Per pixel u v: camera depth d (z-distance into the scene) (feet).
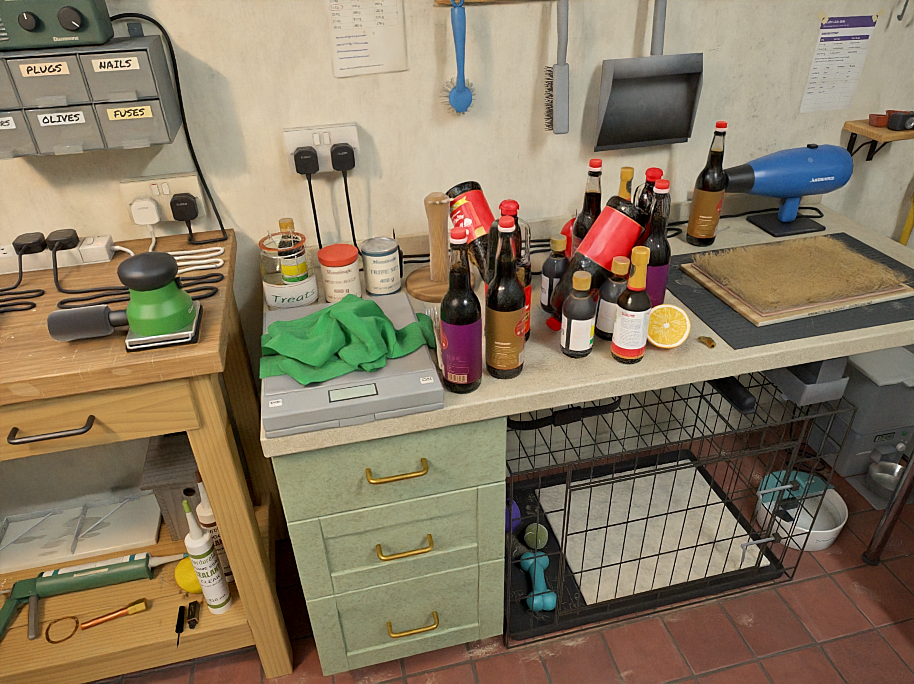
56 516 5.350
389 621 4.448
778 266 4.496
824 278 4.405
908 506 6.137
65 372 3.163
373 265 4.376
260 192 4.617
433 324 4.201
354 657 4.530
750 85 5.053
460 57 4.238
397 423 3.452
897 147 5.672
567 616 5.242
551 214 5.238
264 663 4.797
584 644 5.073
